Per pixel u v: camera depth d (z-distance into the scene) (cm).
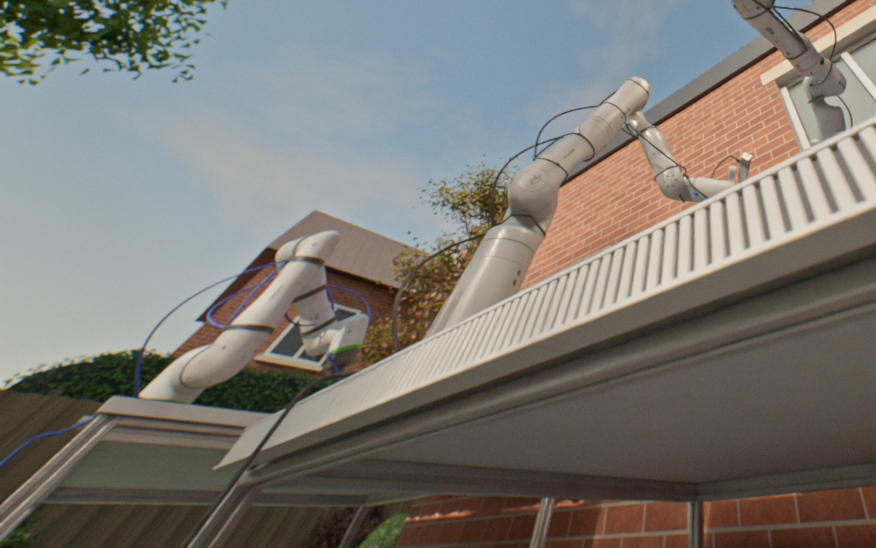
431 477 63.9
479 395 27.2
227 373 110.2
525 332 22.7
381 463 59.7
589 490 82.0
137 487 140.1
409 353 32.2
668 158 84.4
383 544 316.5
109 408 70.9
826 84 75.1
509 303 26.6
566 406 40.9
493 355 23.1
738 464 79.7
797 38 67.2
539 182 61.7
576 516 135.5
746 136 231.3
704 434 54.9
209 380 107.6
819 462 82.1
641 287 18.8
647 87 98.5
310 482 53.4
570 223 309.2
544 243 315.2
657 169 84.6
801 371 34.9
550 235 318.5
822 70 74.3
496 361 23.3
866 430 57.2
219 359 109.7
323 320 145.1
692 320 19.5
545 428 48.3
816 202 15.3
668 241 19.8
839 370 35.1
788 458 75.9
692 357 20.3
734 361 32.2
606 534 124.6
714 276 16.6
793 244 15.0
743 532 102.2
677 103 326.2
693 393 39.0
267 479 45.5
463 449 56.6
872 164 15.1
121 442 70.7
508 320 25.0
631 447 60.5
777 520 99.4
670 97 346.7
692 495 102.0
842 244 15.1
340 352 138.5
